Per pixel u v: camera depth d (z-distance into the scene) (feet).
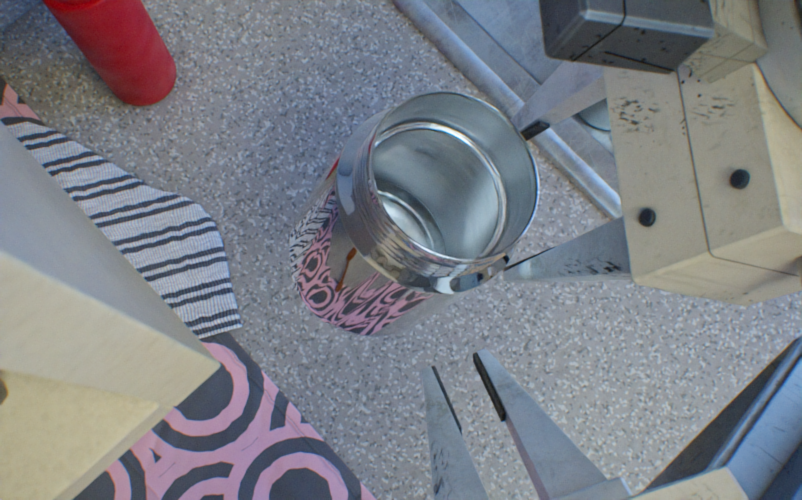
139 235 2.381
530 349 2.345
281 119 2.465
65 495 0.861
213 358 0.899
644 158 1.059
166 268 2.364
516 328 2.356
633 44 0.859
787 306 2.375
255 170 2.435
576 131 2.458
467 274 1.282
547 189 2.432
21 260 0.430
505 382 1.267
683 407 2.320
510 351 2.343
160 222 2.391
